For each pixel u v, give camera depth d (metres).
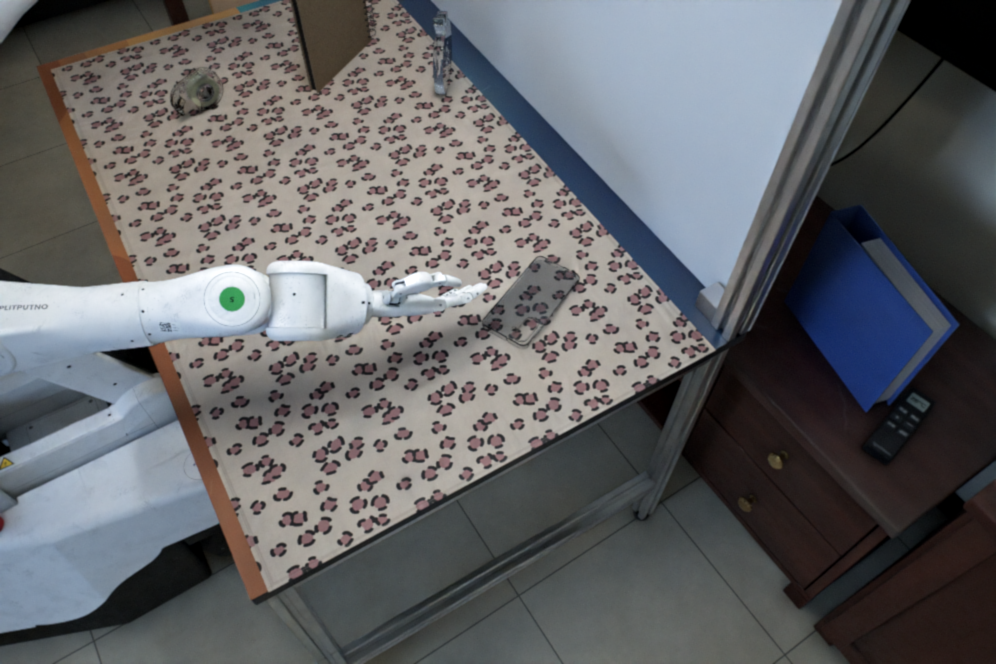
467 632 1.595
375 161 1.343
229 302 0.896
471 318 1.147
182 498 1.377
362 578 1.658
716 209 1.080
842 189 1.591
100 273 2.146
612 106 1.199
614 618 1.614
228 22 1.581
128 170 1.325
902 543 1.713
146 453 1.410
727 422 1.532
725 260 1.112
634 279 1.193
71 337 0.888
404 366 1.096
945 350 1.386
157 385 1.395
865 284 1.220
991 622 1.127
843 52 0.750
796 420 1.300
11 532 1.322
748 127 0.954
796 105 0.871
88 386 1.328
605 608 1.626
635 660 1.566
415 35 1.560
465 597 1.423
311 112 1.418
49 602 1.438
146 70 1.486
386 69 1.494
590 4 1.136
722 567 1.679
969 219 1.374
